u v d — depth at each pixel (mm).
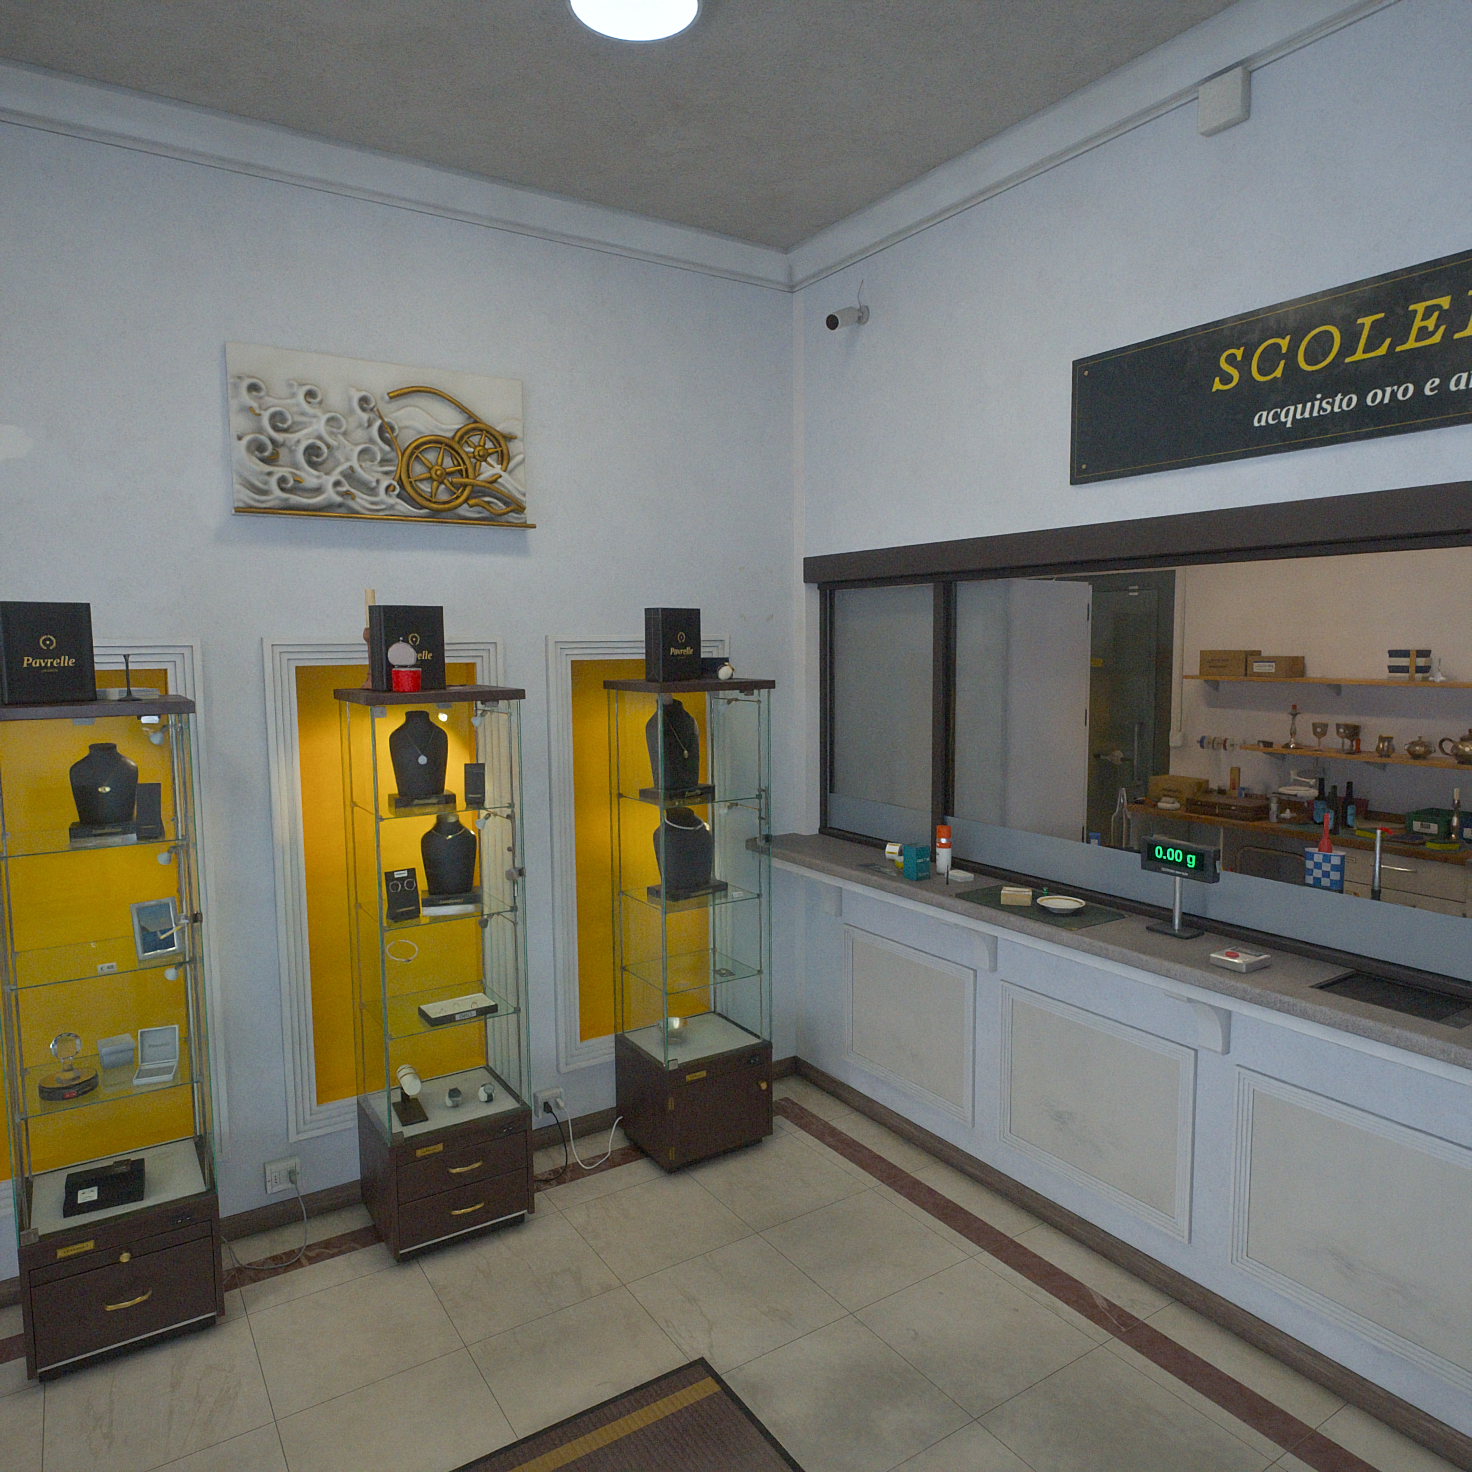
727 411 3804
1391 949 2369
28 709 2314
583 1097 3689
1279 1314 2528
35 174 2627
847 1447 2266
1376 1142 2310
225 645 2947
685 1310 2732
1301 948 2492
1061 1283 2833
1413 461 2167
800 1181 3374
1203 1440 2278
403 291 3142
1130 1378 2469
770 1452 2249
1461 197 2066
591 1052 3668
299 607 3048
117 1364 2546
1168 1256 2783
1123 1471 2195
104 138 2690
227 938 3008
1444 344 2086
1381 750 4848
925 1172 3424
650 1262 2943
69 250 2678
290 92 2663
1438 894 4370
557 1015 3582
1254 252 2424
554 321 3413
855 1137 3667
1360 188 2222
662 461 3672
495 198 3222
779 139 2936
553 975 3588
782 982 4144
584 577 3540
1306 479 2354
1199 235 2536
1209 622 5815
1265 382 2398
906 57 2525
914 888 3202
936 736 3511
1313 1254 2446
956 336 3233
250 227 2903
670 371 3662
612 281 3515
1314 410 2309
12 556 2660
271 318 2949
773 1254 2976
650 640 3351
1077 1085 3006
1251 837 5346
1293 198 2342
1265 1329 2548
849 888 3511
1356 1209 2356
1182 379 2573
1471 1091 2145
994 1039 3274
